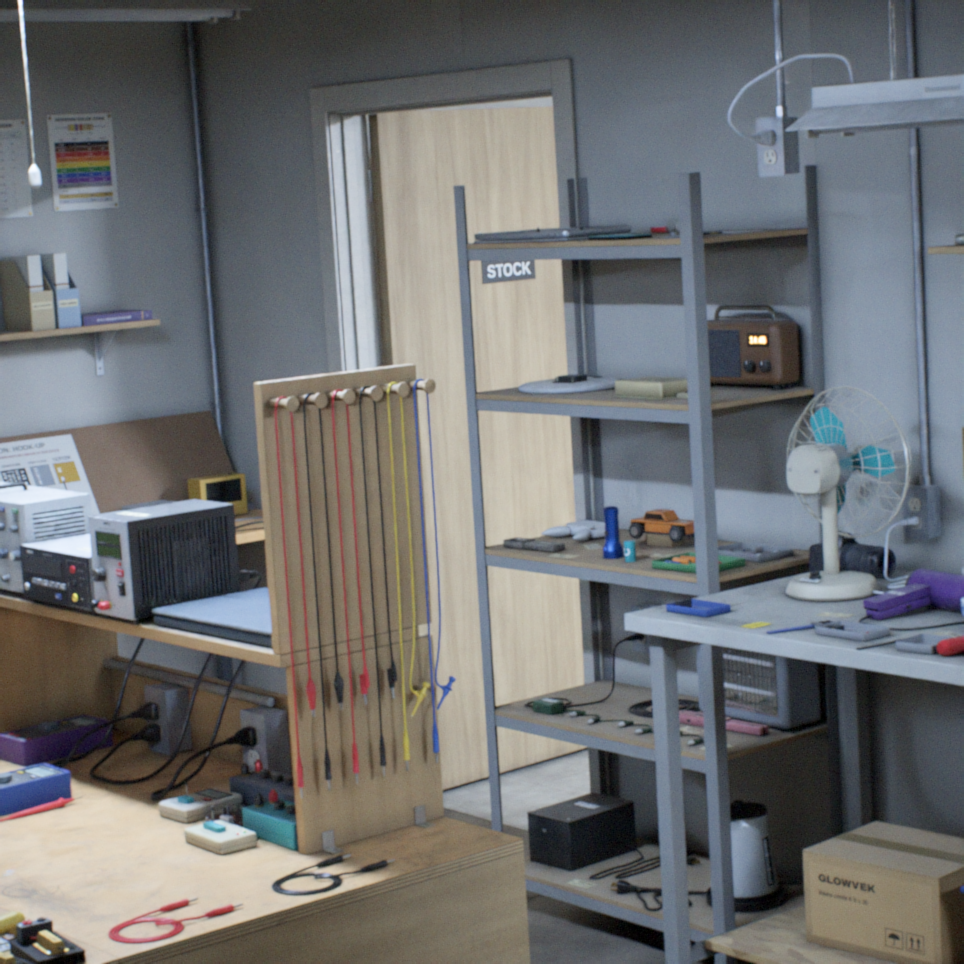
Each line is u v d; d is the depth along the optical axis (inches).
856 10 199.11
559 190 230.55
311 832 132.76
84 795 149.02
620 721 217.11
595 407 207.91
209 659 154.12
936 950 183.73
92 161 270.19
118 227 273.04
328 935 125.09
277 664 130.92
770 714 209.54
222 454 279.08
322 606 132.26
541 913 227.17
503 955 133.17
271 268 271.79
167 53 275.80
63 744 159.22
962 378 195.38
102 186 271.23
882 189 199.43
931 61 193.62
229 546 145.99
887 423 202.35
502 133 273.95
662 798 192.23
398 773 136.52
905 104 165.74
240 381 279.89
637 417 203.84
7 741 158.72
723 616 187.00
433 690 136.49
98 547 144.01
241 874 129.77
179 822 141.27
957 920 184.81
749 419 215.14
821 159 204.31
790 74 205.80
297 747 130.53
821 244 205.58
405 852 132.13
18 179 264.28
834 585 190.37
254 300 275.36
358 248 262.25
